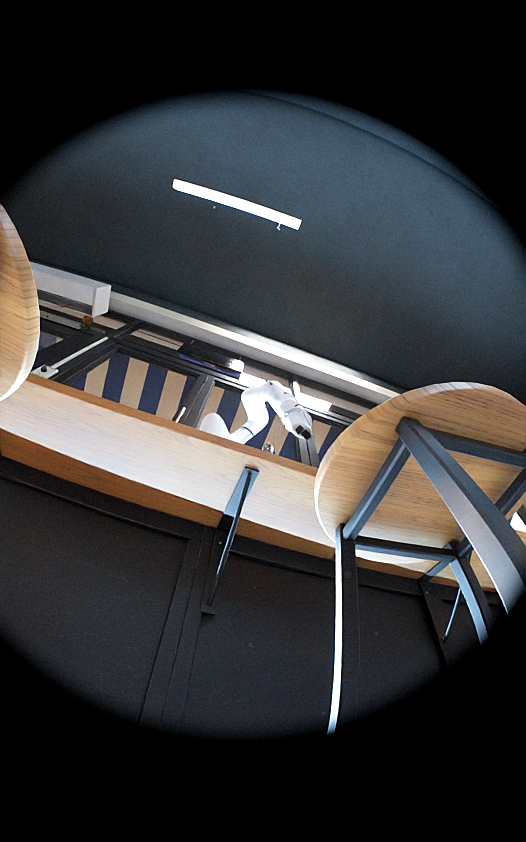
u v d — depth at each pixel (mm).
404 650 740
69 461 815
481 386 304
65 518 775
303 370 2409
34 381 698
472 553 874
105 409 712
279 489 792
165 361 1808
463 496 189
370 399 2484
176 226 2371
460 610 912
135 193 2252
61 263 2586
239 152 2049
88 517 804
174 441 742
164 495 846
